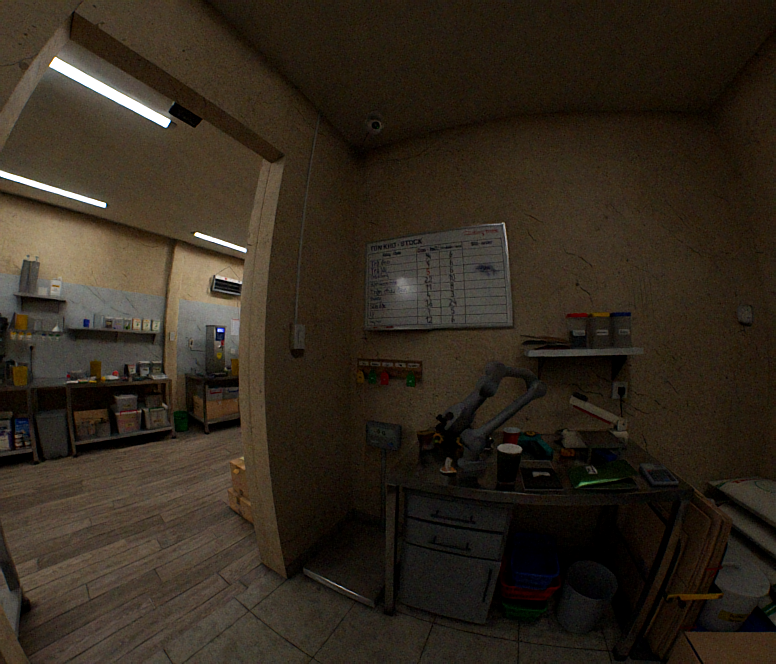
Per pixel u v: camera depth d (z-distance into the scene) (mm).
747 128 451
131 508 1116
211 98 679
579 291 1118
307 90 1150
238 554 1061
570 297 1139
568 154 1134
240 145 1465
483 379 905
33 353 1341
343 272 1626
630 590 562
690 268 810
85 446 1629
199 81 609
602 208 1056
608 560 826
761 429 526
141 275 2624
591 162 1071
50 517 682
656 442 849
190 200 2049
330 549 1173
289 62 933
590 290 1091
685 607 296
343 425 1576
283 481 1069
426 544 792
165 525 1098
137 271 2564
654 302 919
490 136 1352
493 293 1314
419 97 1234
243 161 1651
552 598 725
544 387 901
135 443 2097
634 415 931
